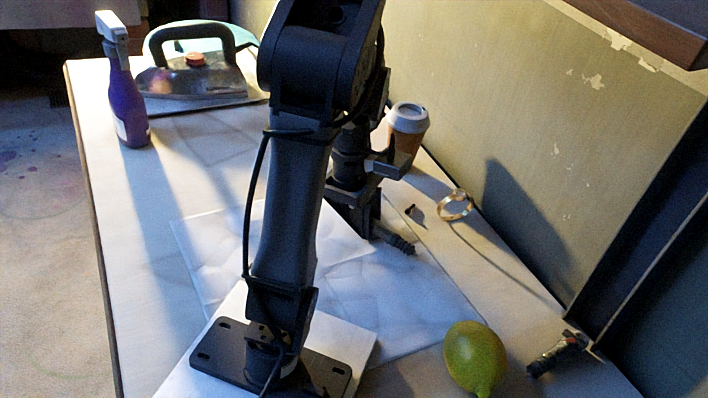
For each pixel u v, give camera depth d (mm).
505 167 894
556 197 805
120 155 976
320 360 679
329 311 768
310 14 527
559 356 732
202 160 990
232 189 940
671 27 334
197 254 822
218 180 953
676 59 335
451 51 967
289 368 639
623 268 721
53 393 1485
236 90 1122
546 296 832
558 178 794
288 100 491
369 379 697
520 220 887
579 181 761
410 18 1069
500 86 868
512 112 854
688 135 590
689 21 334
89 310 1677
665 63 624
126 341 706
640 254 694
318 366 673
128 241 829
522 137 845
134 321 728
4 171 2091
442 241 896
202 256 820
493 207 944
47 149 2209
